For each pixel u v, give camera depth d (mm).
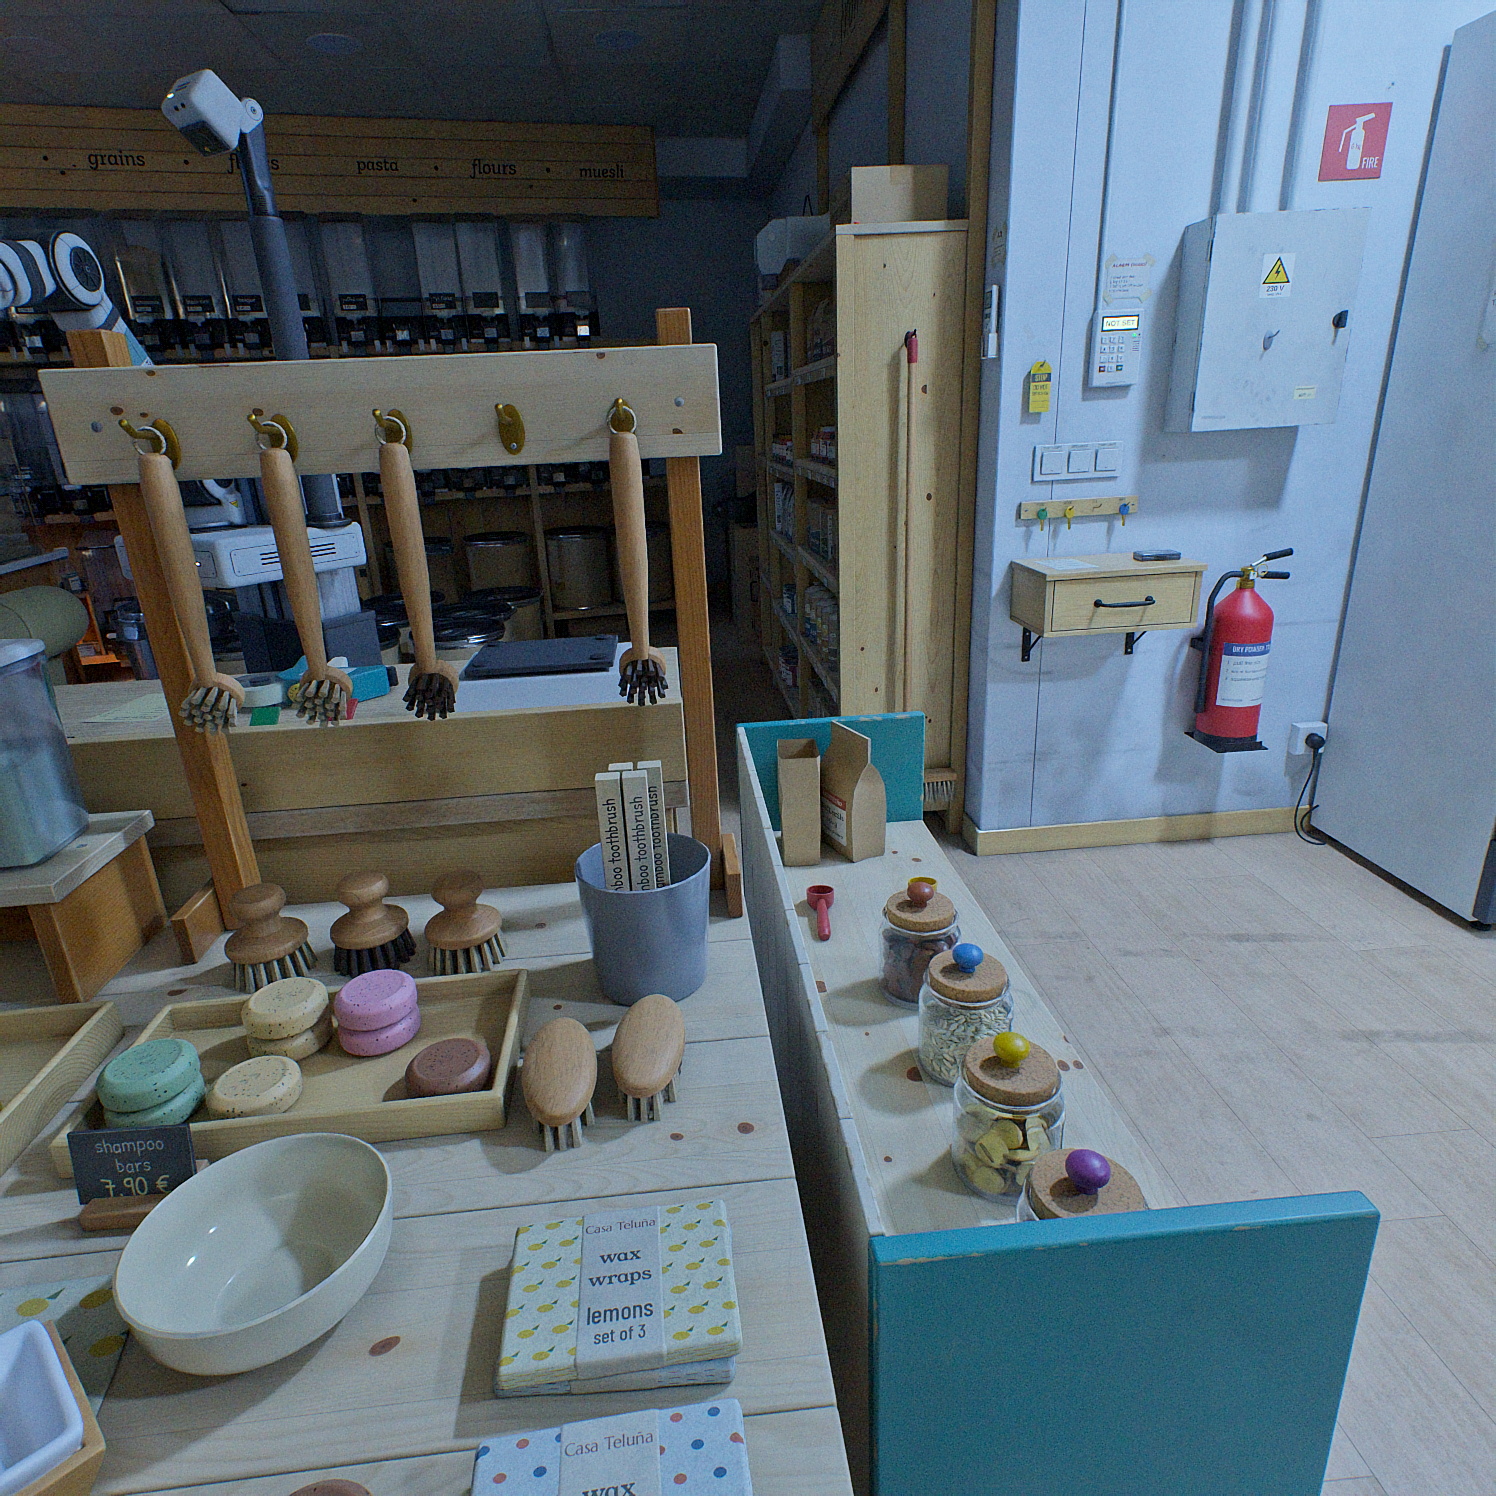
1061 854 2749
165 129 4762
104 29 3825
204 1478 460
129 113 4708
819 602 3166
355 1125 658
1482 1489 1142
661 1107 681
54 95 4519
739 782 1482
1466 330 2155
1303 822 2811
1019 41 2101
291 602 806
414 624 820
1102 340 2295
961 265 2390
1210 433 2420
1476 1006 2003
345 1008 732
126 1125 661
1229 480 2464
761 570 4841
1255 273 2177
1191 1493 616
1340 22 2143
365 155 5008
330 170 4988
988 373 2415
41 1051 774
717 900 973
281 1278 557
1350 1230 550
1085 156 2187
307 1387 499
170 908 1042
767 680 4701
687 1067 725
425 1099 661
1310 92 2147
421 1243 582
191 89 1406
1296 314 2214
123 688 1529
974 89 2255
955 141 2549
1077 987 2125
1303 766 2762
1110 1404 582
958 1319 548
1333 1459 1178
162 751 965
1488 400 2110
